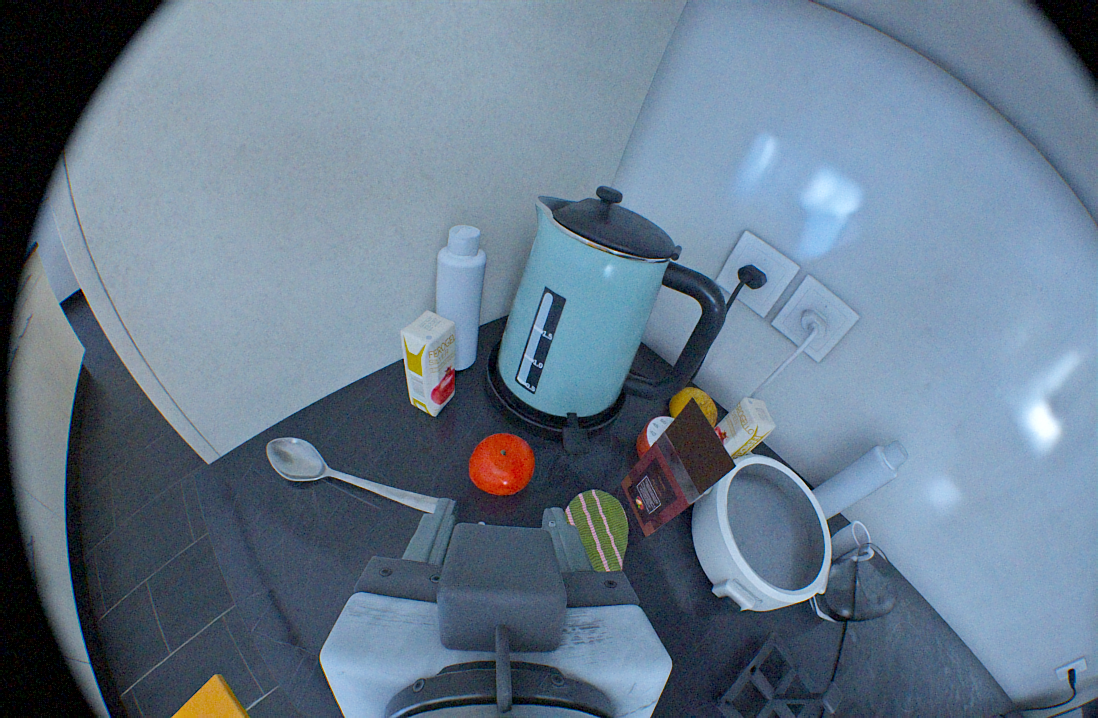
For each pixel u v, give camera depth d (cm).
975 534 28.7
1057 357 15.3
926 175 19.6
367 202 20.5
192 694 28.6
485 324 44.7
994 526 26.2
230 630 50.3
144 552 42.3
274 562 17.9
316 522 21.7
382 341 32.0
